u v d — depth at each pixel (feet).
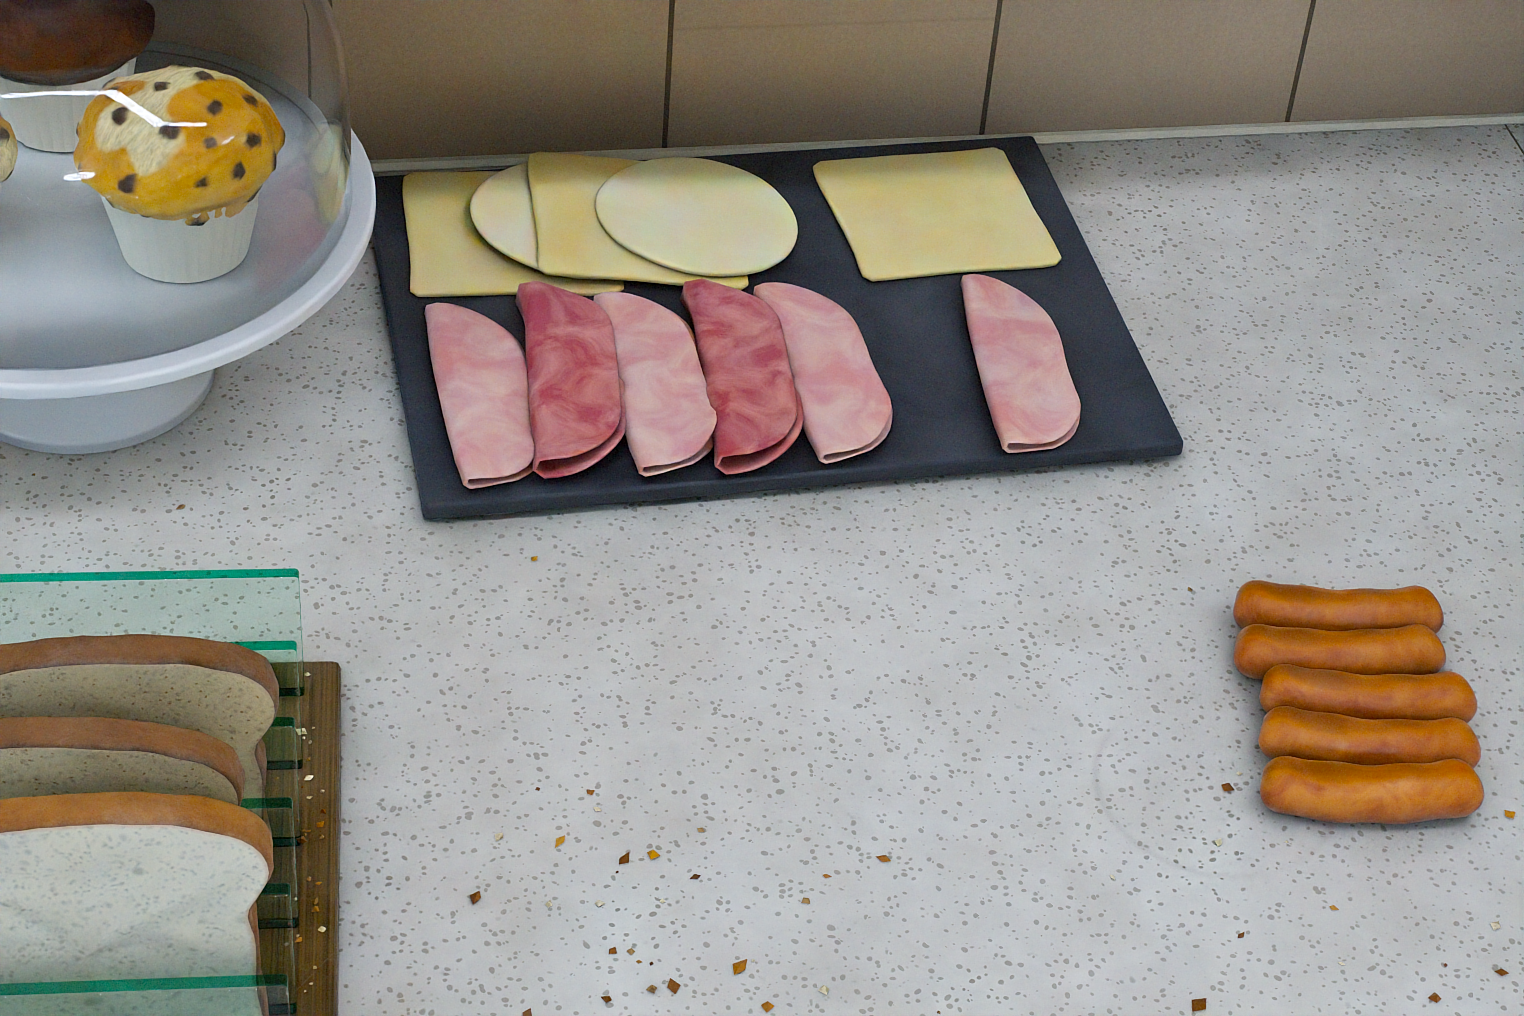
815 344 3.884
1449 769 3.367
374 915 3.184
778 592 3.626
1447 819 3.403
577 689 3.472
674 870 3.263
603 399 3.762
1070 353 3.975
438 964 3.138
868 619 3.599
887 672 3.529
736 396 3.777
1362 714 3.461
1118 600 3.656
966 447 3.806
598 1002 3.112
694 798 3.349
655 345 3.861
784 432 3.733
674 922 3.205
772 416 3.760
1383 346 4.101
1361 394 4.013
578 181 4.152
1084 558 3.713
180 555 3.605
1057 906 3.260
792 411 3.766
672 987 3.130
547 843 3.281
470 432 3.704
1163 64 4.394
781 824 3.327
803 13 4.225
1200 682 3.552
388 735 3.393
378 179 4.181
